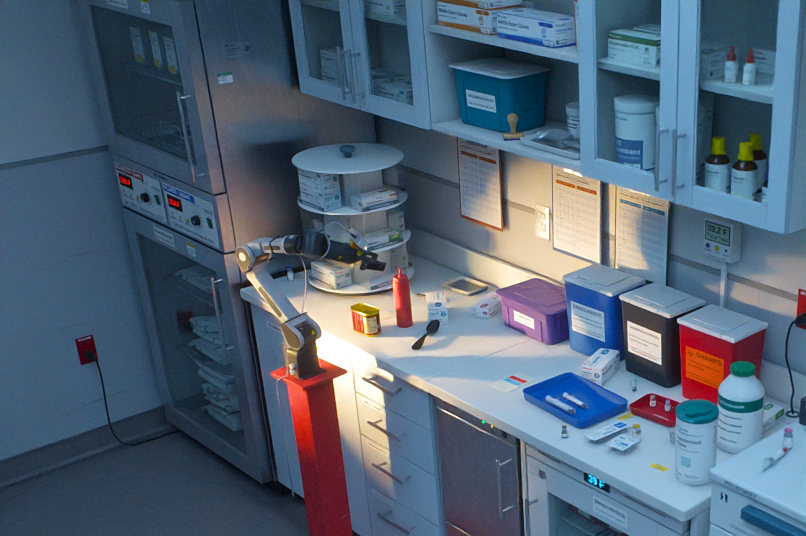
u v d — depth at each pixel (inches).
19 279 177.76
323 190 154.83
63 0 169.69
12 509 179.88
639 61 120.23
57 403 188.20
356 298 161.51
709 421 115.30
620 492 122.66
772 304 132.96
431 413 143.30
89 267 184.72
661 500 116.14
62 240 180.41
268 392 171.57
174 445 197.64
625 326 138.90
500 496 136.44
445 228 171.47
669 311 133.36
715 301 138.94
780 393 135.06
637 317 136.72
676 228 139.37
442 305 153.30
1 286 176.24
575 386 137.95
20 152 172.10
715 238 133.06
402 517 156.50
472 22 135.21
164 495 183.69
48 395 186.73
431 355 145.43
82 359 188.63
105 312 188.93
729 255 132.56
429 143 167.23
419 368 142.11
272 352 166.33
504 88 137.38
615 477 119.98
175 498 182.94
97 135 179.12
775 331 134.02
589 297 141.08
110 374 192.95
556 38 127.16
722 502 111.40
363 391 152.26
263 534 174.30
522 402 134.44
